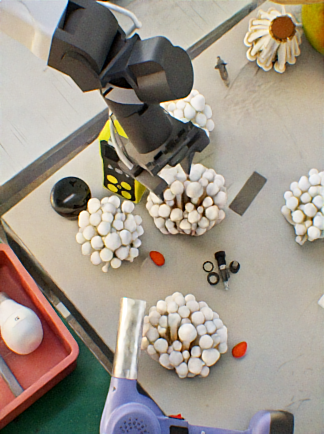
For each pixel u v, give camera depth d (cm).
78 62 94.6
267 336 119.9
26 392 109.7
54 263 124.1
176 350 111.3
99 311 120.9
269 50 135.8
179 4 147.1
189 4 147.2
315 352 119.0
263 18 139.6
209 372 117.3
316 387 116.7
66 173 131.0
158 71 94.6
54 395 115.3
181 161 113.9
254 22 139.2
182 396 115.7
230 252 125.7
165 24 145.0
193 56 146.8
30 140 133.8
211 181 122.3
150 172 103.2
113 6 98.0
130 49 97.0
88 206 121.8
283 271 124.5
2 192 132.1
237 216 128.4
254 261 125.1
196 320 111.7
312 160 133.3
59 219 127.4
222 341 112.4
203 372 110.8
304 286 123.5
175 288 122.8
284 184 131.2
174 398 115.5
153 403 109.3
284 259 125.4
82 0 96.1
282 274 124.3
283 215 128.7
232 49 142.7
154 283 123.1
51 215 127.7
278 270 124.6
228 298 122.4
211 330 111.7
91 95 138.0
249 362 118.1
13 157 132.3
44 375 110.9
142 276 123.6
